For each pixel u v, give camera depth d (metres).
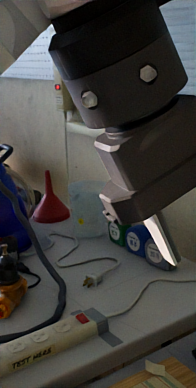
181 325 0.978
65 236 1.411
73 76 0.360
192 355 0.805
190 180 0.399
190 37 1.255
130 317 0.991
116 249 1.312
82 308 1.036
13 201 1.179
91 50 0.341
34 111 1.957
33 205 1.455
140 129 0.374
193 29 1.243
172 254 0.426
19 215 1.165
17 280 1.032
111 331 0.948
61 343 0.893
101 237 1.398
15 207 1.171
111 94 0.353
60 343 0.892
